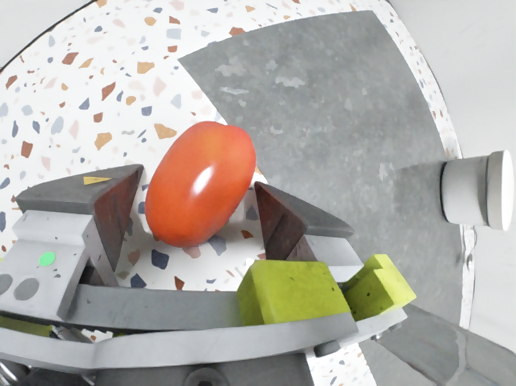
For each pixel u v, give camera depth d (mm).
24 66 78
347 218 149
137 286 123
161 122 112
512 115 96
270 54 118
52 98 91
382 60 140
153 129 112
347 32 128
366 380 198
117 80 101
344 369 181
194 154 79
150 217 87
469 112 148
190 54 107
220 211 91
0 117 81
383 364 201
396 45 142
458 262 220
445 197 174
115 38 93
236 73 116
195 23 104
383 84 143
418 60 154
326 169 140
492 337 238
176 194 81
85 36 87
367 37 133
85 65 93
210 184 82
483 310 253
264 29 114
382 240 162
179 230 88
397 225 165
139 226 119
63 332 107
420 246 181
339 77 132
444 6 86
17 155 90
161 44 102
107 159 108
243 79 118
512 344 183
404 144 157
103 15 86
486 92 113
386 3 134
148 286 125
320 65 127
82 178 52
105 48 93
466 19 78
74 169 104
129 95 105
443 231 193
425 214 177
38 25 68
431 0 92
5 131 84
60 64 87
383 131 148
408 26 141
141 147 112
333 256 57
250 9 109
